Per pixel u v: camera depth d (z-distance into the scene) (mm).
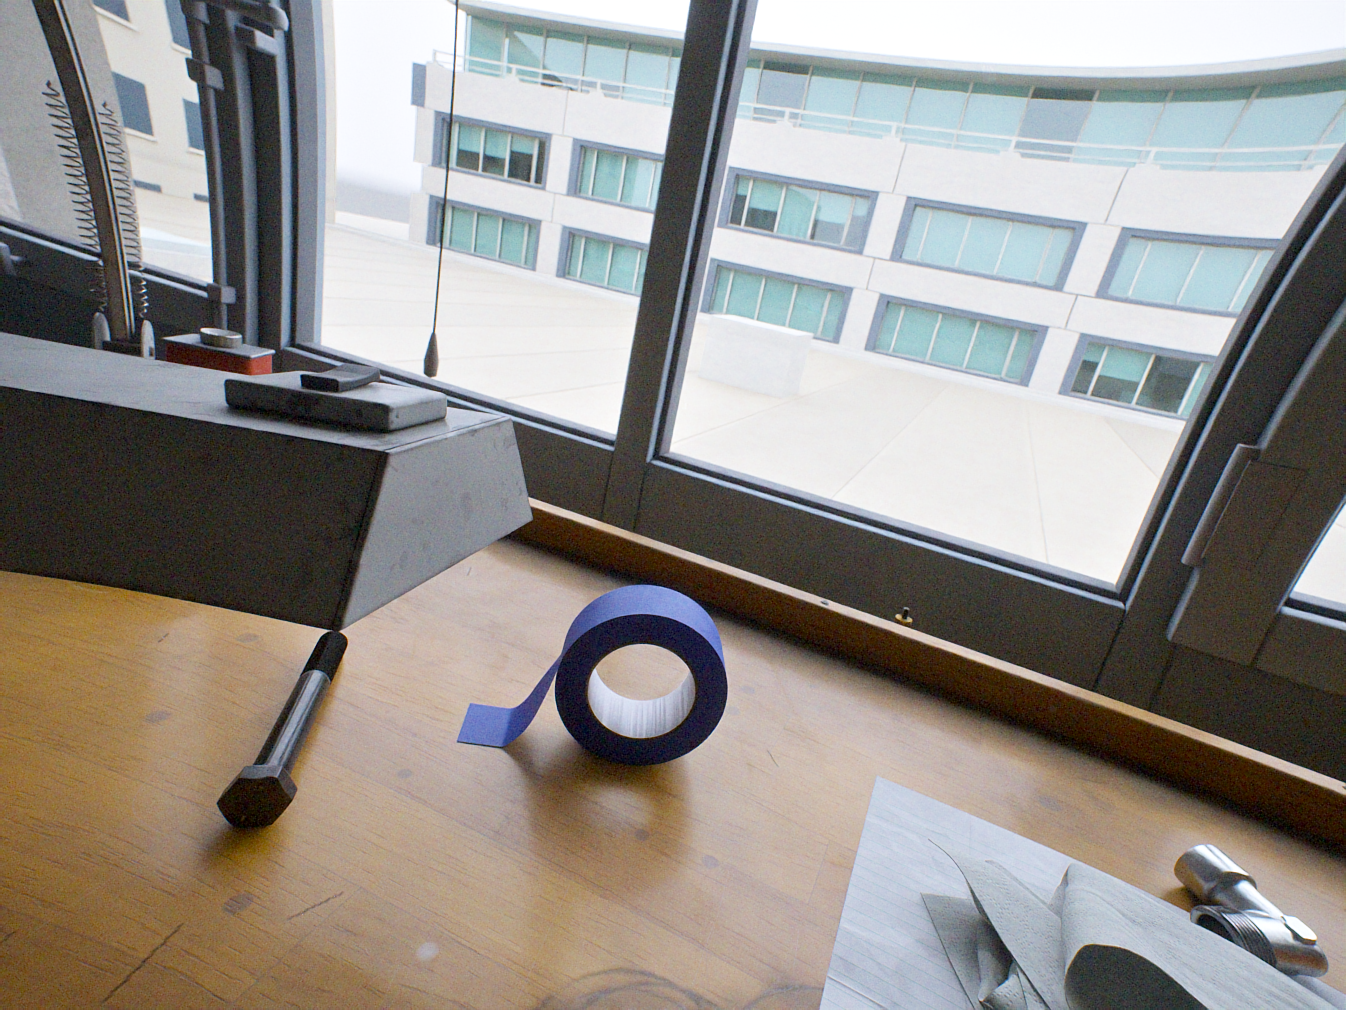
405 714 426
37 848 324
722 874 362
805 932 341
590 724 412
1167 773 531
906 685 572
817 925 346
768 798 419
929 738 510
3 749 367
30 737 374
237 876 317
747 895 353
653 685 501
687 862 364
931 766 480
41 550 252
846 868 382
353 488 237
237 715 402
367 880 323
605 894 338
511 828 363
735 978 313
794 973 321
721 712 413
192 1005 276
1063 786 491
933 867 395
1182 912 412
